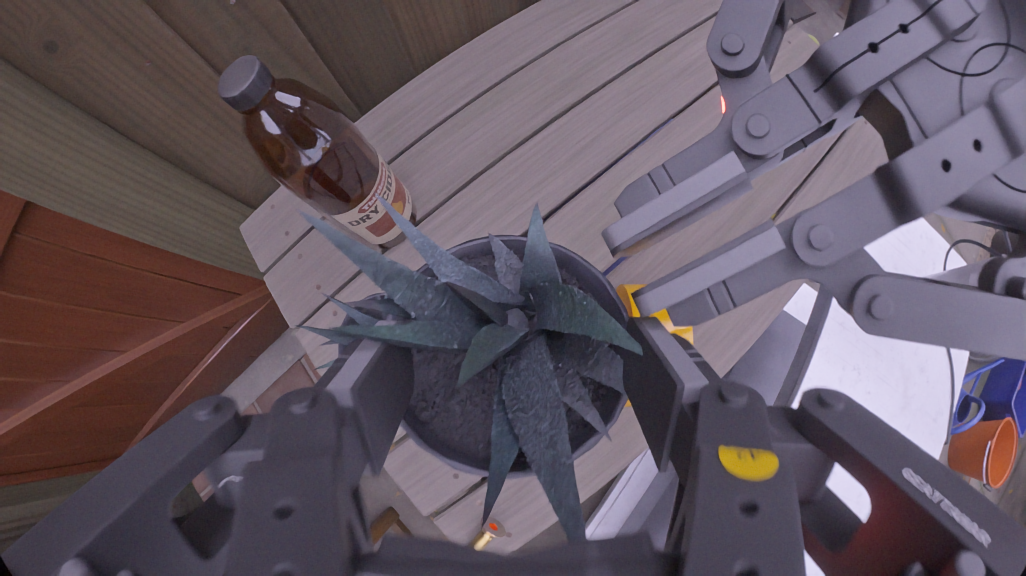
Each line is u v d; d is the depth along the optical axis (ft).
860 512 1.359
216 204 1.381
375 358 0.265
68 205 0.777
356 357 0.266
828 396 0.177
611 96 1.565
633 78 1.579
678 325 0.289
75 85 0.627
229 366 2.820
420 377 0.434
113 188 0.906
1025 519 2.457
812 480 0.173
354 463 0.220
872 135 1.487
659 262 1.423
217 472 0.173
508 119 1.563
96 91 0.702
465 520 1.278
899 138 0.188
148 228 1.149
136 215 1.062
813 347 1.576
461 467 0.374
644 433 0.283
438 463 1.324
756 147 0.230
